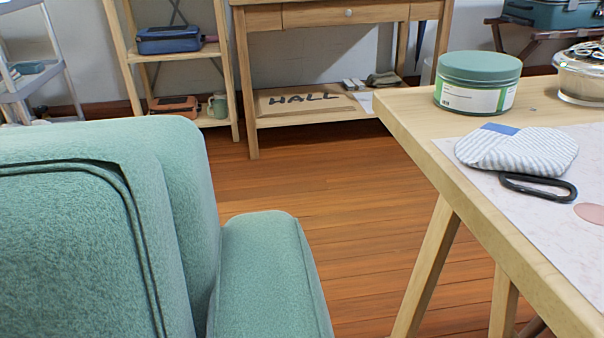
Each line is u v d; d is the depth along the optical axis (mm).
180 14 2025
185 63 2177
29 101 2156
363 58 2314
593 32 1821
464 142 402
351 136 2094
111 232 298
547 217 299
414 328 709
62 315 299
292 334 378
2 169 284
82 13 1978
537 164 336
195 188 397
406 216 1481
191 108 2013
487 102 458
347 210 1528
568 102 497
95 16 1994
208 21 2085
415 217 1474
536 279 258
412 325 704
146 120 446
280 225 526
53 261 281
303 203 1579
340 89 2148
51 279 285
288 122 1850
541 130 413
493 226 300
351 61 2313
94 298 302
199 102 2281
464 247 1324
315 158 1898
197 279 438
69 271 288
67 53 2062
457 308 1110
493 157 345
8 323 293
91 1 1958
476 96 457
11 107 2033
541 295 254
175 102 2048
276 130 2194
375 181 1701
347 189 1655
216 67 2188
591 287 239
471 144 397
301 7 1598
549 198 315
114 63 2122
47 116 2086
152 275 329
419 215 1484
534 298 261
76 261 287
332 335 424
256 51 2202
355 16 1648
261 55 2217
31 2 1637
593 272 250
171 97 2121
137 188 304
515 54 2447
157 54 1857
